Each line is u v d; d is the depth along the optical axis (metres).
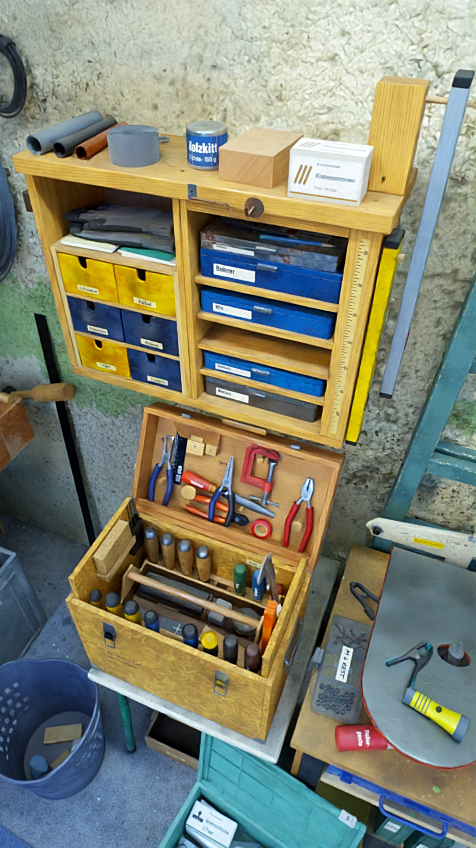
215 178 0.808
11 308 1.444
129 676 1.215
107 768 1.600
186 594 1.126
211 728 1.187
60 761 1.596
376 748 0.977
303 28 0.801
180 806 1.532
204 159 0.821
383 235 0.761
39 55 0.979
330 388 0.946
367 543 1.489
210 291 0.947
